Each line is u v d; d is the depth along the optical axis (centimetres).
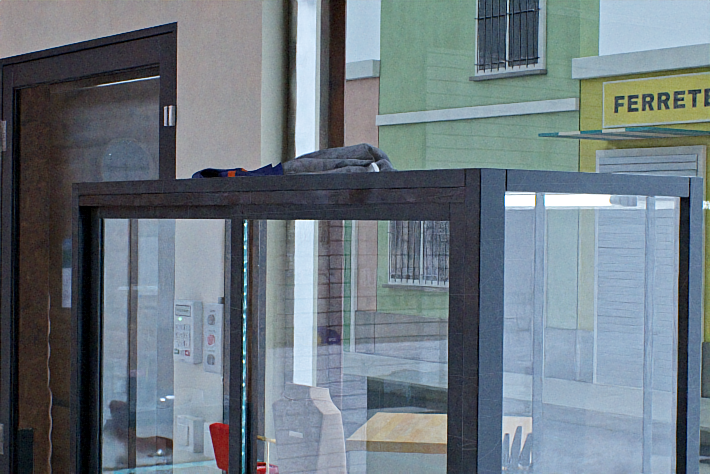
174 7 338.8
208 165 326.3
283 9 311.8
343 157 258.2
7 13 415.8
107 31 365.9
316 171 254.9
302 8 310.5
